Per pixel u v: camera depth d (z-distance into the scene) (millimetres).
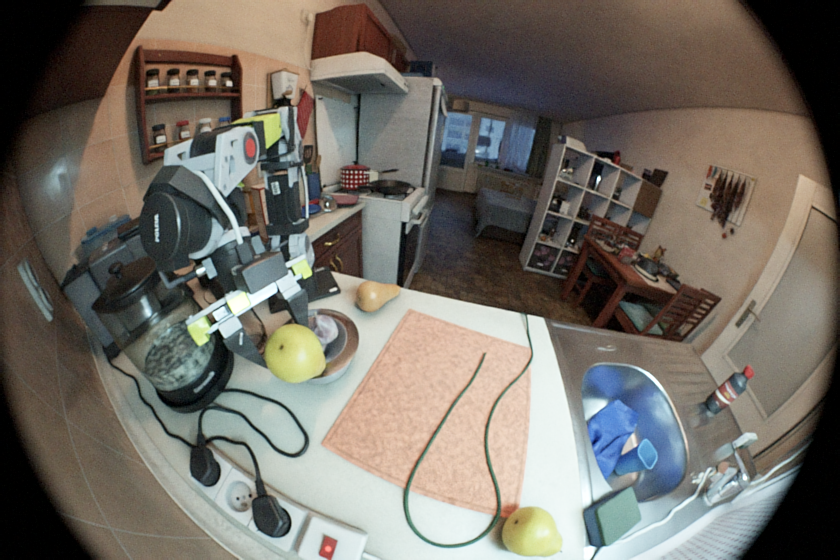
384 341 410
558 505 165
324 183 1236
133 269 143
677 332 1001
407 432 267
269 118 208
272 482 172
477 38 1527
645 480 203
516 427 276
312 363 196
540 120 4119
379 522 160
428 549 135
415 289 1946
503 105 4218
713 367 541
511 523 140
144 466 84
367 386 323
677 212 1257
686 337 937
